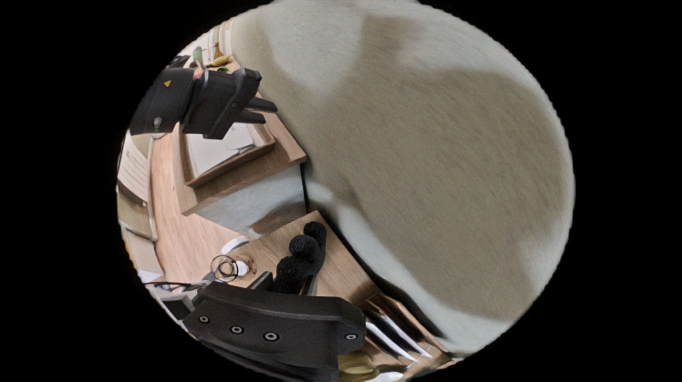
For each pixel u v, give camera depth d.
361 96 0.124
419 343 0.295
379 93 0.108
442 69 0.063
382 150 0.143
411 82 0.083
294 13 0.098
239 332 0.051
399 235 0.195
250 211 0.403
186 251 0.940
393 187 0.158
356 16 0.068
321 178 0.327
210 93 0.125
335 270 0.386
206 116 0.151
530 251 0.062
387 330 0.300
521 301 0.063
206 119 0.155
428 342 0.262
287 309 0.080
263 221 0.514
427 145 0.102
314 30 0.106
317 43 0.117
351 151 0.185
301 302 0.090
